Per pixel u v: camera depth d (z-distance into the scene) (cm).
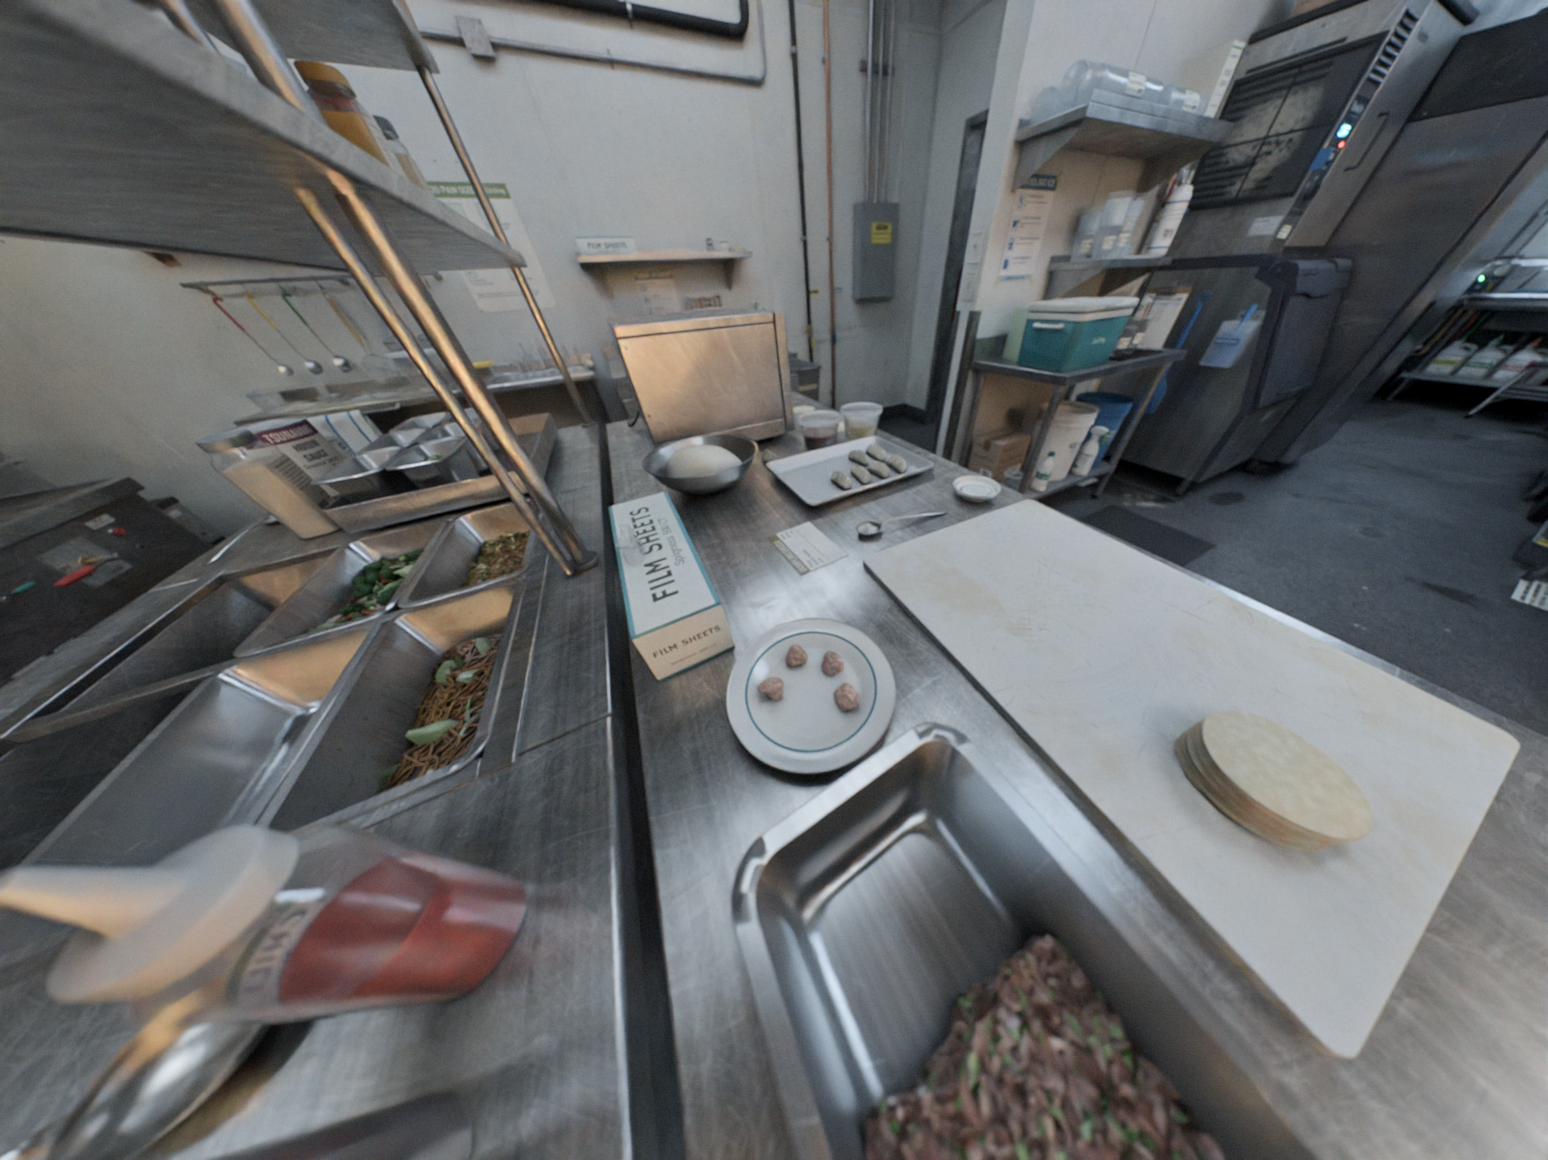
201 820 37.5
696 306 250.5
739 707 34.9
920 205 288.6
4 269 141.0
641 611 37.1
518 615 49.2
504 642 45.0
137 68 13.8
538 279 212.9
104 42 12.8
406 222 40.5
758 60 204.8
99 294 153.2
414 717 46.0
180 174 23.4
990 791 21.8
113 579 130.8
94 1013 22.5
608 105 189.2
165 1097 19.7
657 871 26.8
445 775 32.5
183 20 22.5
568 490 81.6
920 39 231.9
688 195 222.9
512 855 28.0
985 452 202.2
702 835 28.4
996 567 50.5
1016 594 46.1
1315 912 22.5
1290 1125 12.6
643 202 215.5
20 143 18.1
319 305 181.8
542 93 177.6
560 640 45.6
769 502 71.9
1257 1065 13.6
